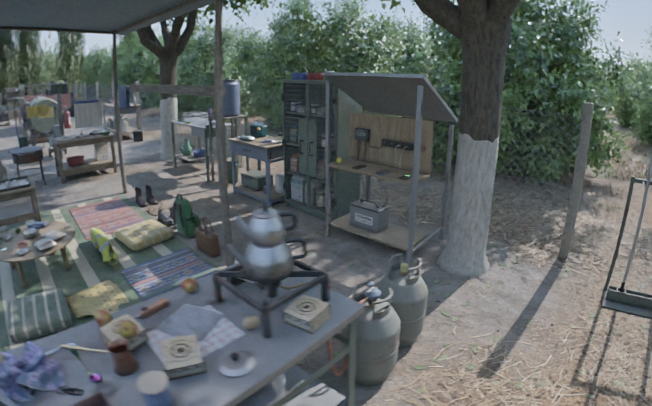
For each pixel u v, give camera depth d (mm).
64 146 4501
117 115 4135
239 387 827
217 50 2395
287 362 944
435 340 2031
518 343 1947
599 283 2511
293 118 4125
